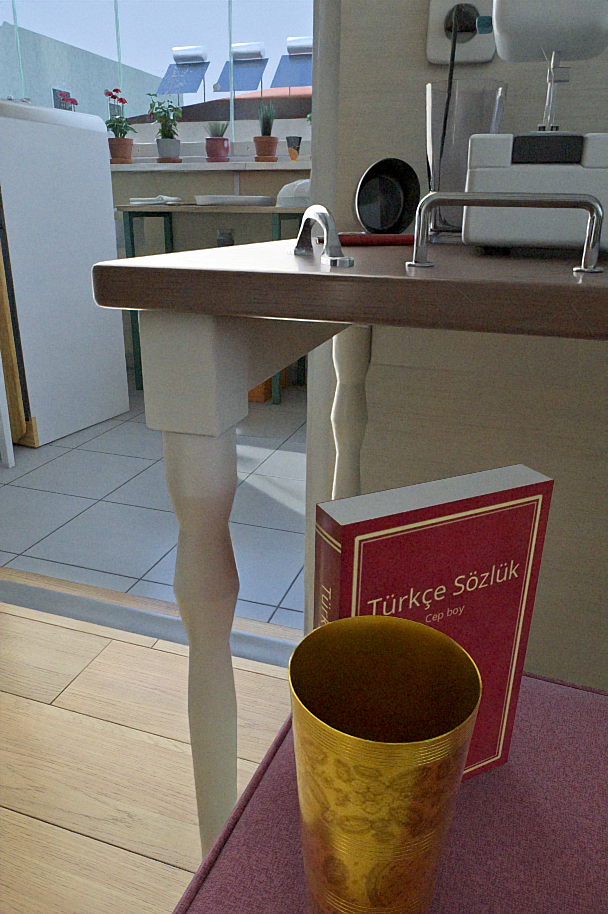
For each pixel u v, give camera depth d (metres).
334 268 0.363
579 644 0.970
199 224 3.025
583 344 0.766
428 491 0.320
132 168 2.911
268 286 0.347
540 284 0.307
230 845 0.356
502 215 0.476
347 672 0.285
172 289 0.365
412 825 0.230
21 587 1.407
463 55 0.755
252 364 0.510
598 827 0.364
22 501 1.841
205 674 0.506
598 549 0.913
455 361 0.820
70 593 1.406
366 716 0.294
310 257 0.443
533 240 0.476
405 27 0.775
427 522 0.306
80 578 1.464
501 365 0.804
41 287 2.151
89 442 2.309
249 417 2.610
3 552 1.568
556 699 0.460
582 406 0.857
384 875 0.240
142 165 2.891
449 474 0.946
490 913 0.313
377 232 0.812
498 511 0.325
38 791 0.924
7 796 0.915
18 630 1.280
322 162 0.876
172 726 1.048
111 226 2.398
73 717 1.062
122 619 1.310
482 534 0.326
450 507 0.310
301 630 1.295
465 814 0.369
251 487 1.955
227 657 0.513
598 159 0.446
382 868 0.238
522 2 0.454
